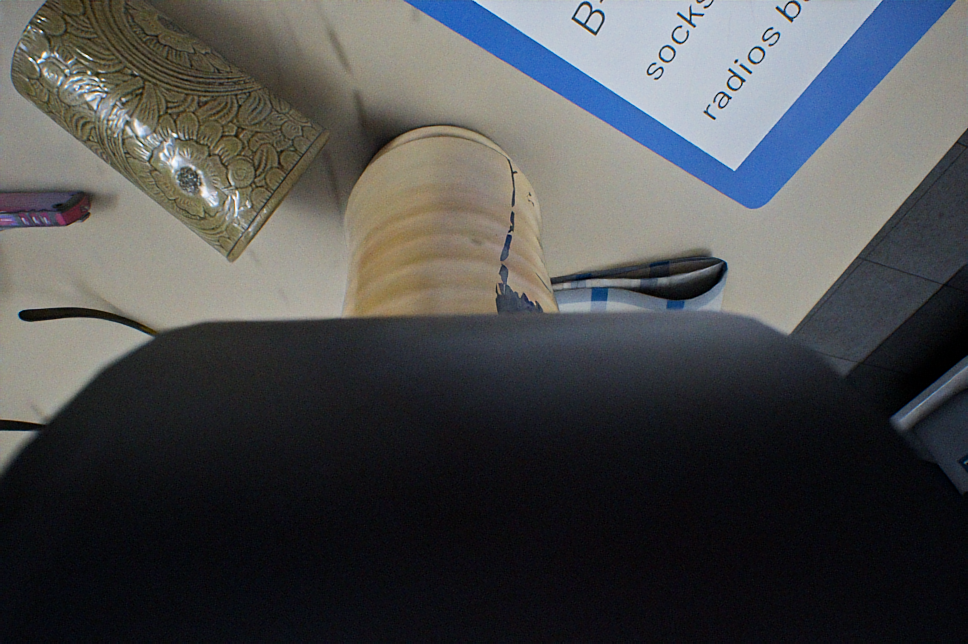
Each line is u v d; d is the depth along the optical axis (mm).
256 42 240
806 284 369
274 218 297
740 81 269
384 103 263
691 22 249
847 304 1402
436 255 176
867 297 1392
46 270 305
